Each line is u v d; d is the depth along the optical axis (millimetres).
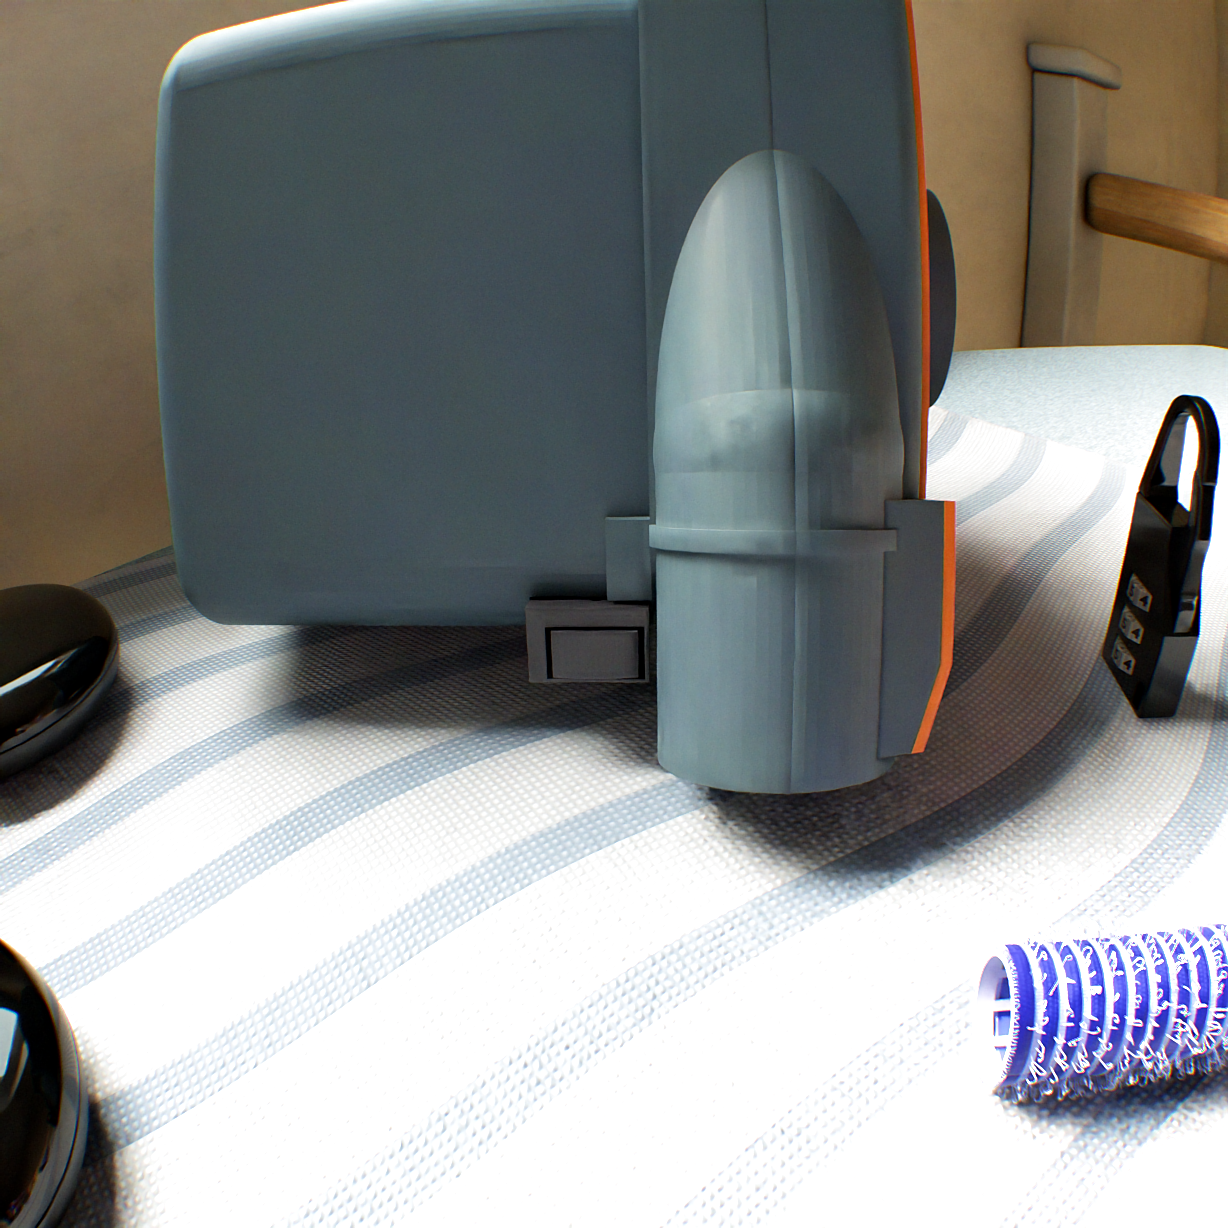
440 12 124
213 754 159
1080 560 218
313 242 135
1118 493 256
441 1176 89
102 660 161
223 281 137
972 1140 89
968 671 177
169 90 127
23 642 152
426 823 144
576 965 119
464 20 123
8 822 138
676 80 122
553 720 168
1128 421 324
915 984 112
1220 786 140
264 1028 107
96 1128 87
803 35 118
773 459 120
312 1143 91
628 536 144
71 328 249
